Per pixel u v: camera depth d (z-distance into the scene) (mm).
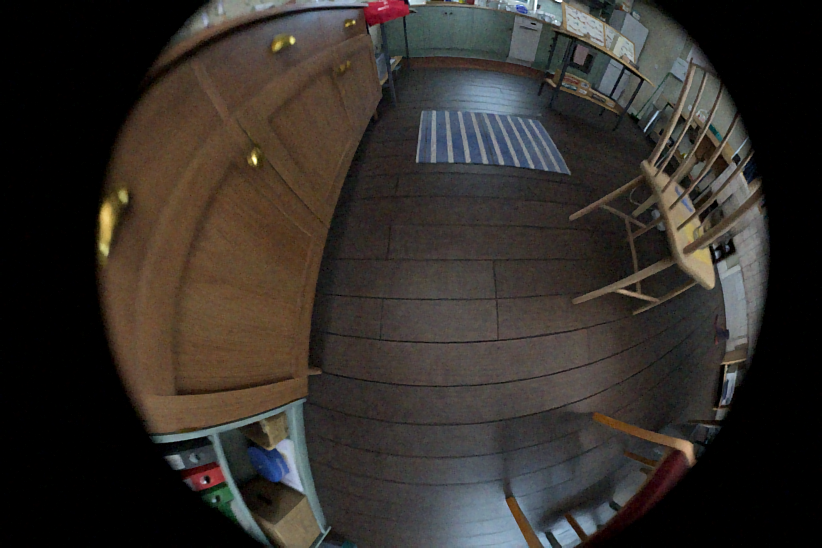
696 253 189
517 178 849
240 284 238
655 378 396
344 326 604
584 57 1351
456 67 1655
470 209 778
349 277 675
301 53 261
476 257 694
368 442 434
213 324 164
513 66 1854
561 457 352
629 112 1646
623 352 497
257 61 154
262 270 299
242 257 246
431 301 636
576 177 867
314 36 267
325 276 677
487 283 654
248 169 234
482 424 461
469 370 542
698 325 413
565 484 272
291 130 334
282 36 164
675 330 465
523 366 534
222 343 174
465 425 463
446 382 528
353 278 673
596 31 471
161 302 72
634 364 462
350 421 466
